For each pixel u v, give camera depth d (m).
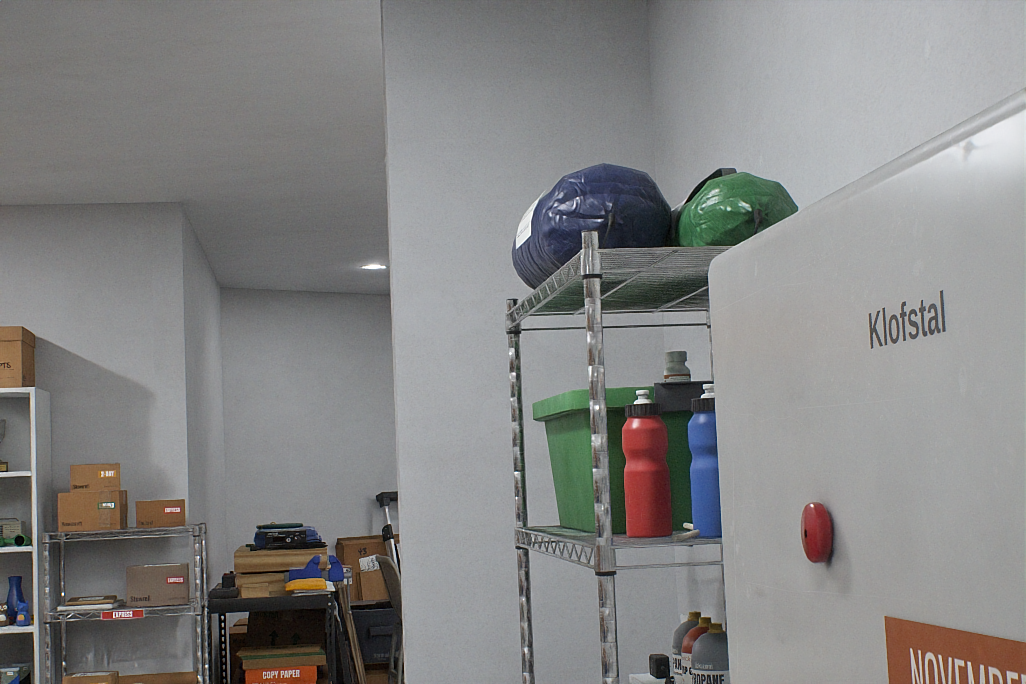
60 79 4.905
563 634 3.762
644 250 2.285
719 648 2.792
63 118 5.421
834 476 0.686
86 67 4.778
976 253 0.535
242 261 9.112
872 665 0.647
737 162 3.166
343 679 8.138
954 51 2.109
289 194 7.041
